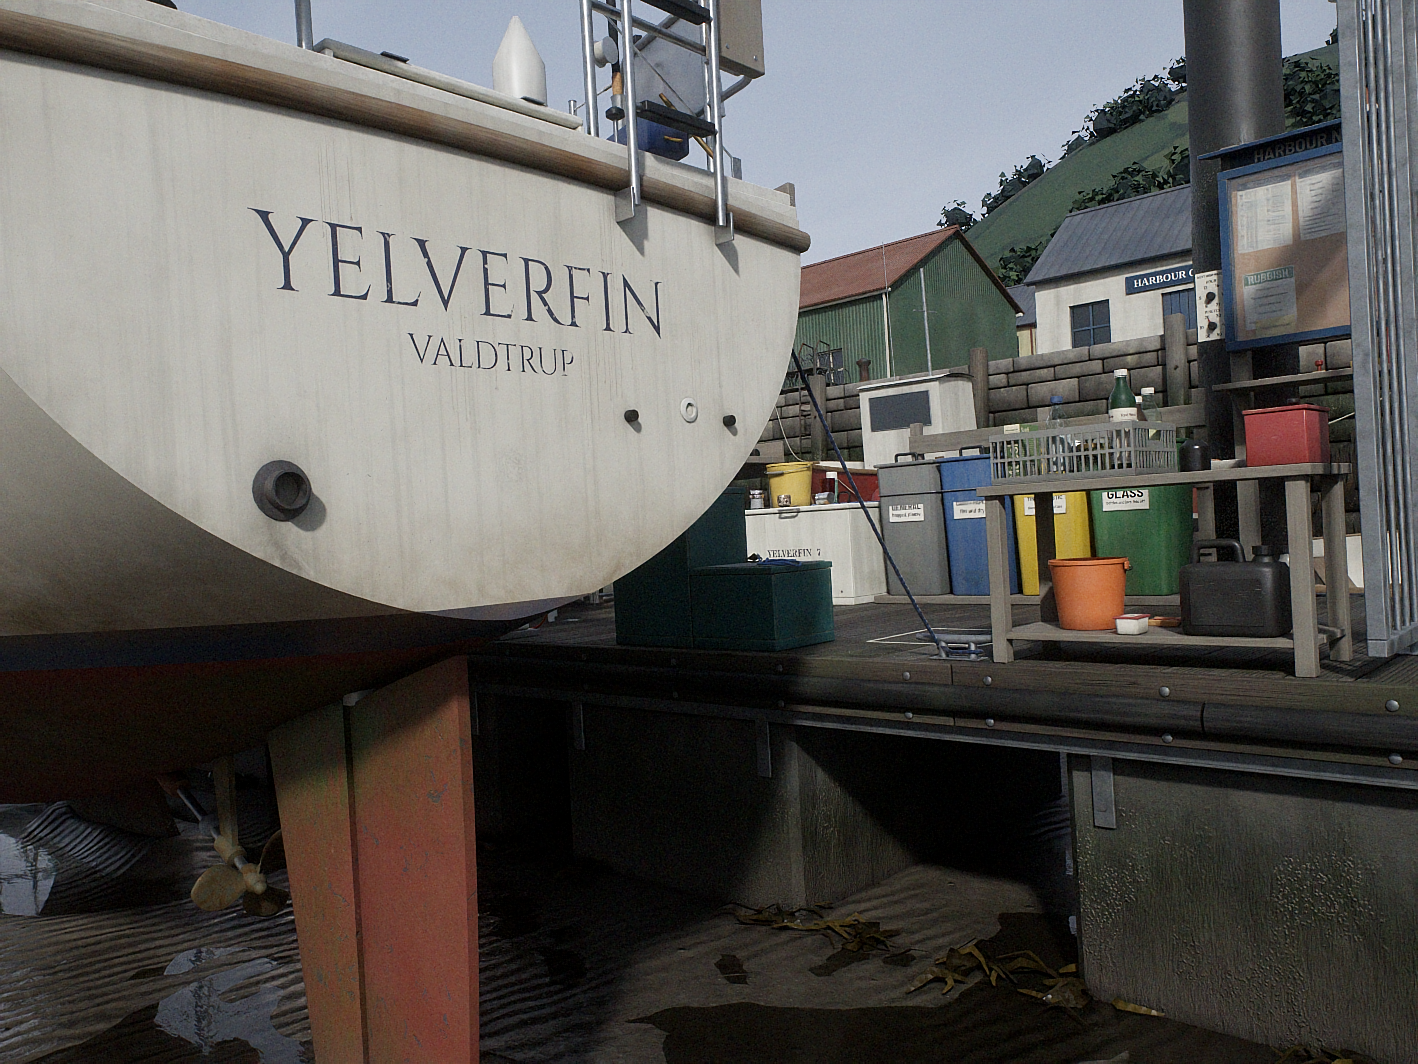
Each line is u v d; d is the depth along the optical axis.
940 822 4.579
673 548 4.137
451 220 1.922
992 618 3.240
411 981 2.212
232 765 2.803
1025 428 3.228
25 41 1.432
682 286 2.348
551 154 2.064
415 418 1.853
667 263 2.316
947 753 4.641
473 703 5.135
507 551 1.983
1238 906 2.882
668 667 4.086
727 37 2.479
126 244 1.528
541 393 2.054
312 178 1.733
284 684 2.166
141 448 1.531
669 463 2.298
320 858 2.439
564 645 4.493
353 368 1.772
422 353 1.868
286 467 1.679
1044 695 3.048
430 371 1.878
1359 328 2.541
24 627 1.922
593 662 4.364
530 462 2.029
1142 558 4.796
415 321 1.860
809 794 3.938
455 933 2.119
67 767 2.748
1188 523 4.926
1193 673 2.841
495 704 5.091
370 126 1.811
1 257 1.417
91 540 1.654
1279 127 5.041
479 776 5.151
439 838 2.133
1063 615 3.201
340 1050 2.423
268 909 2.805
